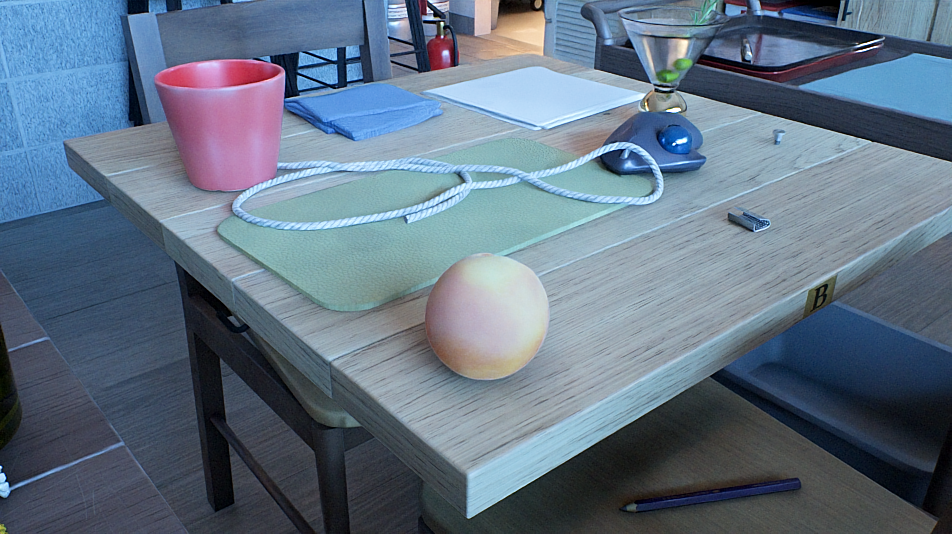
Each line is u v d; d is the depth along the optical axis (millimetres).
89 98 2449
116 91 2491
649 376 488
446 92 1010
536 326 458
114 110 2507
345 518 967
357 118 891
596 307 556
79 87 2420
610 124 920
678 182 764
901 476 1122
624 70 1213
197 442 1544
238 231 649
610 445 847
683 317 546
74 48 2375
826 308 1477
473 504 419
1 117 2317
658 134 779
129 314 1960
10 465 411
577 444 462
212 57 1117
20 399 459
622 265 612
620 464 821
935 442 1362
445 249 624
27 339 514
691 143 771
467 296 449
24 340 513
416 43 2683
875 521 754
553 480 800
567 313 549
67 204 2516
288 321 536
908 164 813
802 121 1022
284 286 578
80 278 2115
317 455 925
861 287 2112
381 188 732
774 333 577
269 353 998
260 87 693
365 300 553
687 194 738
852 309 1450
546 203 706
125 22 1029
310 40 1203
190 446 1534
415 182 746
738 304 562
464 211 689
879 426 1398
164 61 1057
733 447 846
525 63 1171
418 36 2669
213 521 1366
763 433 866
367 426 481
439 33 2988
